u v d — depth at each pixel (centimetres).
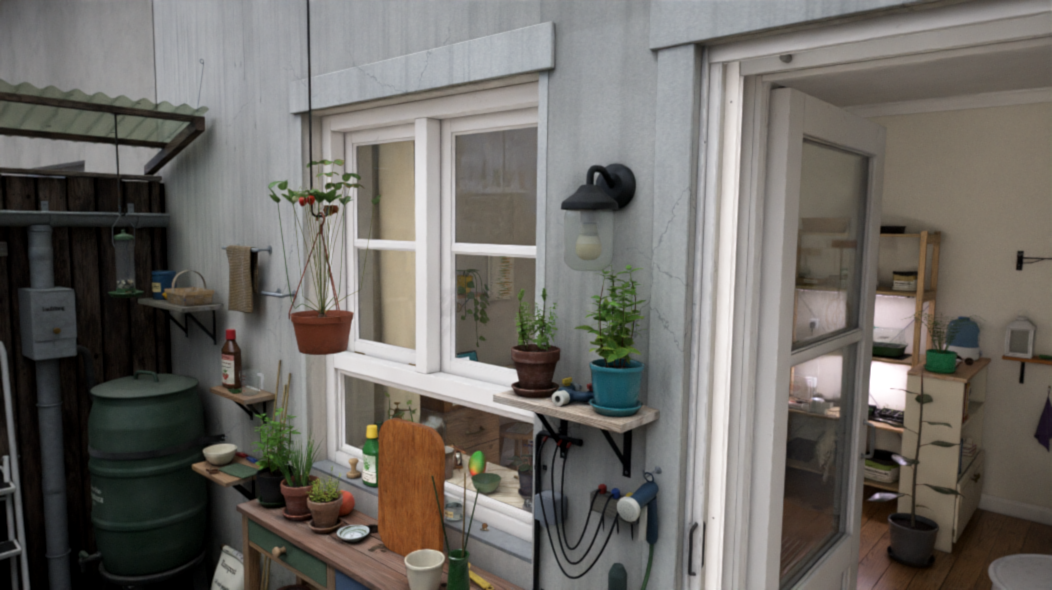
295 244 254.1
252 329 279.8
